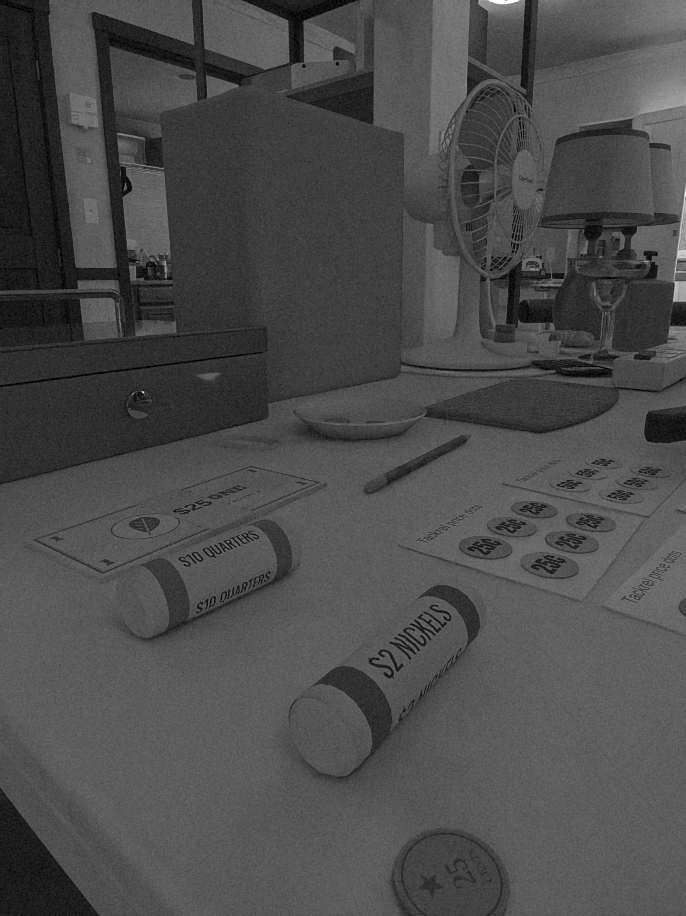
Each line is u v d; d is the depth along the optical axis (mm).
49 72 2568
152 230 6023
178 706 177
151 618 202
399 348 793
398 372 800
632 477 378
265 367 541
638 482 369
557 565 260
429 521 315
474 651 203
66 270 2793
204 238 622
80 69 2681
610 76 4135
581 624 219
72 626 218
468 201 945
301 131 596
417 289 1231
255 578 235
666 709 174
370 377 755
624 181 1191
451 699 179
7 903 837
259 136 555
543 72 4373
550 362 872
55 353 387
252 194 565
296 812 140
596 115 4252
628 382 703
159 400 458
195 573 216
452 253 913
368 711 149
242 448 454
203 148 592
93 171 2819
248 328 517
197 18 1724
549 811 140
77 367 401
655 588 242
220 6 3165
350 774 148
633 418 556
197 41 1745
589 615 225
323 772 150
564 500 345
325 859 128
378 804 143
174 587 209
